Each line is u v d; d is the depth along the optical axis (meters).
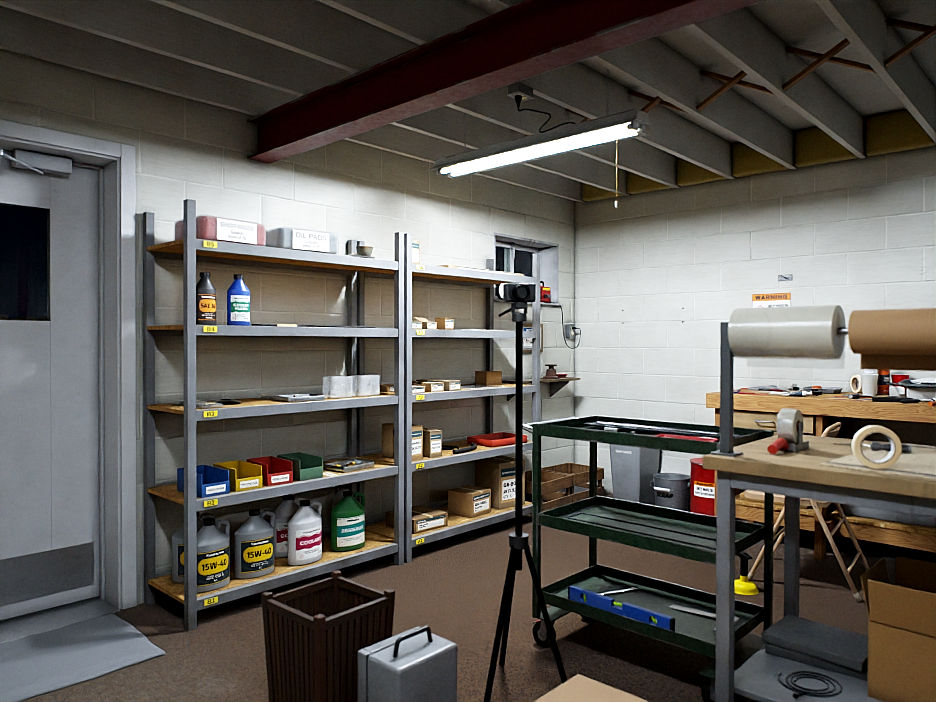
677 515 2.741
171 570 3.259
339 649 2.074
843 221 4.328
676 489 4.801
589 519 2.747
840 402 3.679
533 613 2.701
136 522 3.140
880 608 1.921
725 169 4.656
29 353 3.000
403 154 4.178
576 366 5.703
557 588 2.782
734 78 3.268
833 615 3.033
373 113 2.832
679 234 5.078
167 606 3.124
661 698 2.325
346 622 2.089
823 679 2.052
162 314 3.219
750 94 3.802
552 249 5.555
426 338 4.470
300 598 2.305
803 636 2.213
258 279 3.583
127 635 2.793
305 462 3.493
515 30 2.396
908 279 4.088
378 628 2.190
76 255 3.135
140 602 3.156
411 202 4.366
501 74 2.411
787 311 1.864
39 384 3.030
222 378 3.441
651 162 4.735
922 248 4.039
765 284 4.657
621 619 2.433
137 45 2.639
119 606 3.087
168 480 3.247
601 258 5.534
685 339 5.051
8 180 2.937
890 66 2.930
